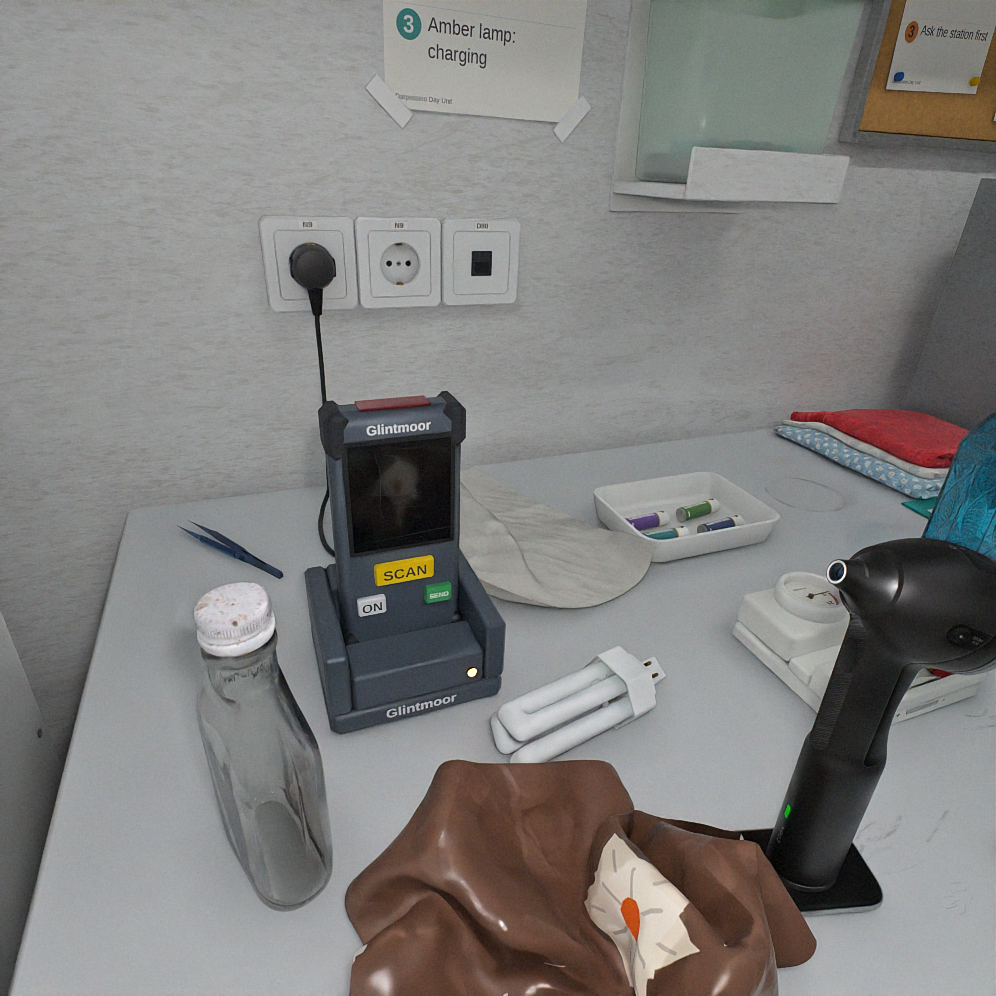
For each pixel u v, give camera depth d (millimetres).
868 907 298
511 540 551
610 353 765
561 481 708
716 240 749
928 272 895
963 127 787
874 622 232
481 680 407
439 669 385
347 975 272
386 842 325
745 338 829
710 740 392
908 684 250
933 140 775
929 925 299
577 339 740
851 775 267
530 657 452
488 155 616
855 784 269
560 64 602
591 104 630
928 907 306
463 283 650
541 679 433
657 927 242
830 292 847
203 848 319
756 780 367
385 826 333
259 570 534
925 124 765
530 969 270
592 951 265
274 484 685
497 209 642
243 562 544
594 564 560
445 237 623
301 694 413
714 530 596
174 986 266
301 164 563
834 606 434
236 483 670
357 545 366
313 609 396
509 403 745
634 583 530
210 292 582
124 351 578
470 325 686
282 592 508
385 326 653
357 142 571
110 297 556
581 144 644
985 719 416
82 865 309
